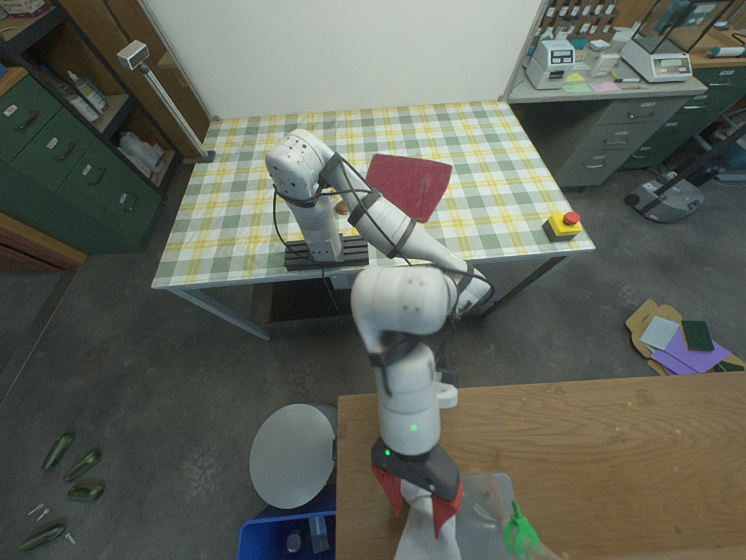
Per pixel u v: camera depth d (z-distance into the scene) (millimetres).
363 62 965
